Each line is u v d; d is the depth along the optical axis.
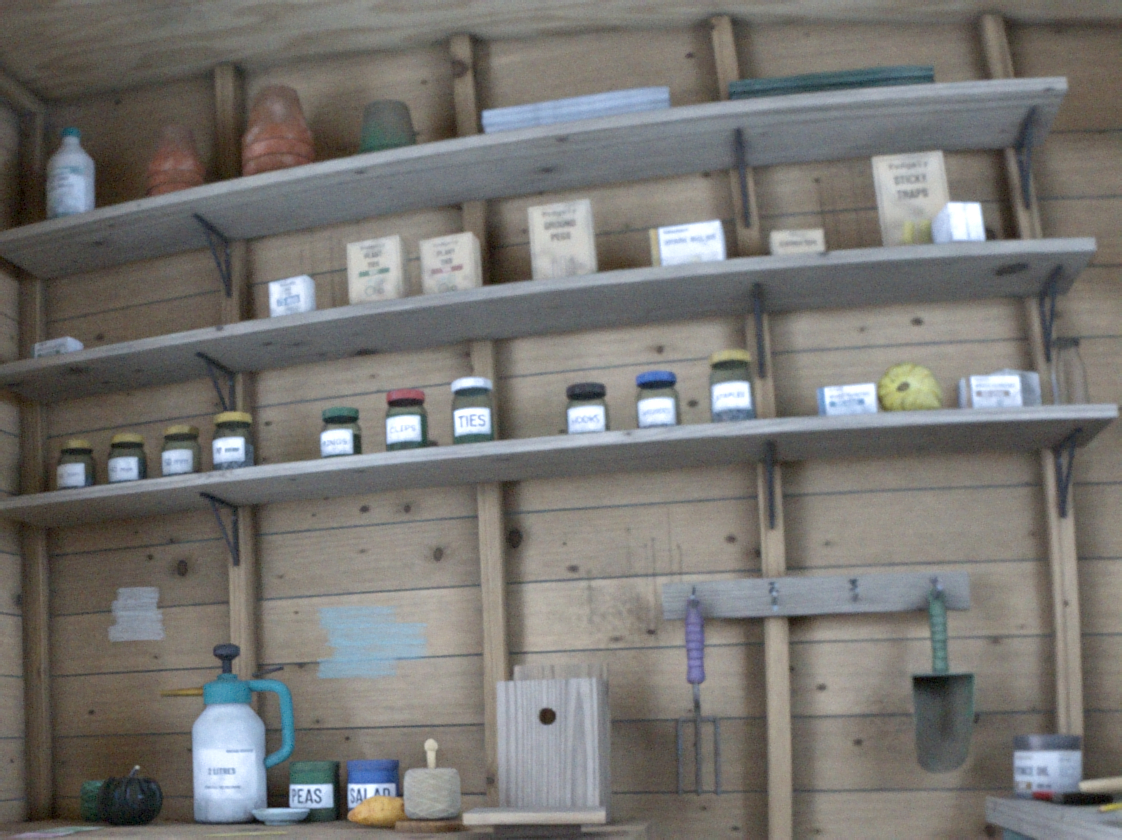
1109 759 1.729
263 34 2.121
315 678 2.258
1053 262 1.555
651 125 1.750
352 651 2.227
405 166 1.926
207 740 2.113
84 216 2.128
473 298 1.862
